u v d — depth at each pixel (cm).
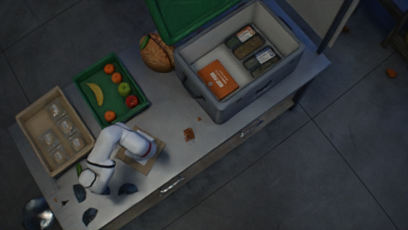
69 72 318.5
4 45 328.2
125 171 205.1
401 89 312.6
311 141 298.3
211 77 216.1
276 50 224.4
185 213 281.0
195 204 283.1
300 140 298.6
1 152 295.7
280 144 297.7
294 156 294.5
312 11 210.8
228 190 286.4
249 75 219.2
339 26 197.1
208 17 201.8
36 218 241.5
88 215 192.9
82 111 216.2
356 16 336.3
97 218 196.8
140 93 209.9
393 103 308.4
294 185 287.2
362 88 312.9
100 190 159.4
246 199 284.1
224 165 292.6
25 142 210.2
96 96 215.0
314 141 298.3
